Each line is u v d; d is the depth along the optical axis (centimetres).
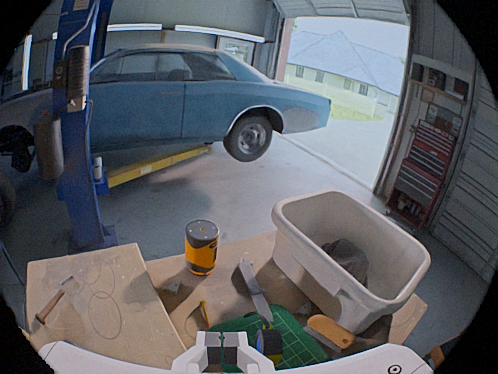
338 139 620.5
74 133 129.9
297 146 493.8
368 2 250.7
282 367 32.0
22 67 252.7
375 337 37.2
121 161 322.6
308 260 42.5
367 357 8.6
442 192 238.9
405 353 7.7
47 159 107.6
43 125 97.7
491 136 160.9
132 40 403.4
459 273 187.1
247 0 470.7
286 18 450.8
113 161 319.1
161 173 308.2
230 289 47.5
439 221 251.0
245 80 264.5
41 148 102.6
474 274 181.2
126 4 347.4
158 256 183.8
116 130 207.7
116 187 261.4
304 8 376.3
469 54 165.7
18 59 238.0
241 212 258.2
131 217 220.1
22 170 177.4
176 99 225.1
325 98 335.5
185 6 415.5
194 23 450.1
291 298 47.1
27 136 181.6
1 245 80.1
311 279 45.3
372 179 403.3
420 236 255.4
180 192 274.9
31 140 189.7
